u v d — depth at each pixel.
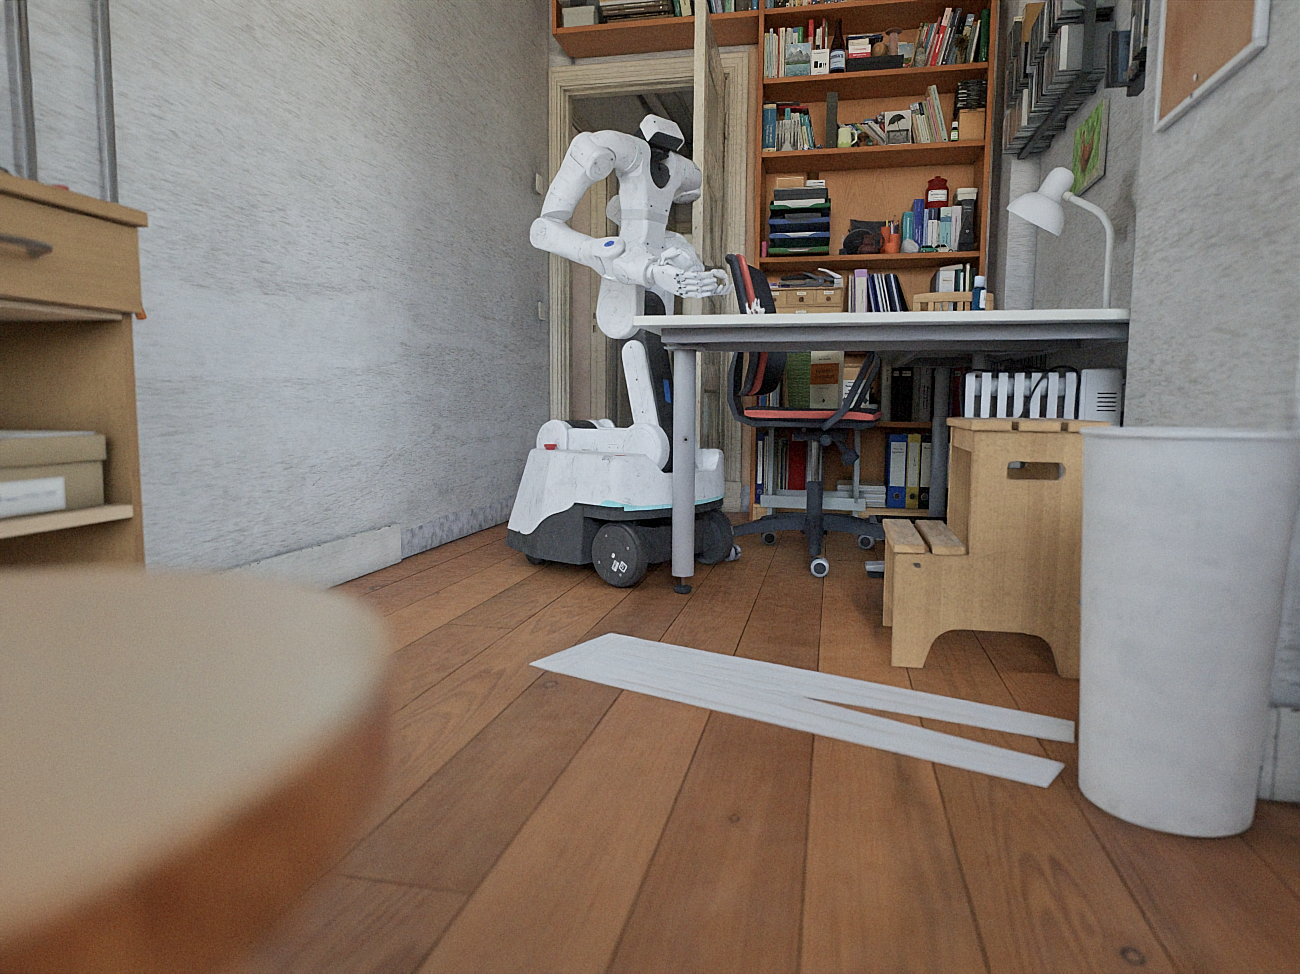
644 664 1.712
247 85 2.036
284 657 0.218
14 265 1.043
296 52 2.214
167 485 1.826
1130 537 1.051
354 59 2.477
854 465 3.432
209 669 0.210
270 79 2.117
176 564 1.858
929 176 3.777
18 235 1.047
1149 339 1.643
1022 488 1.637
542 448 2.737
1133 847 1.025
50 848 0.127
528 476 2.701
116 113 1.671
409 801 1.130
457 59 3.136
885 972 0.797
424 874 0.956
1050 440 1.618
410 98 2.804
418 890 0.925
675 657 1.754
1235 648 1.012
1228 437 0.975
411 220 2.833
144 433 1.762
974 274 3.536
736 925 0.866
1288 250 1.144
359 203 2.524
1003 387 2.174
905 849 1.017
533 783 1.185
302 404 2.282
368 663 0.212
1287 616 1.138
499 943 0.836
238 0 1.998
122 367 1.236
